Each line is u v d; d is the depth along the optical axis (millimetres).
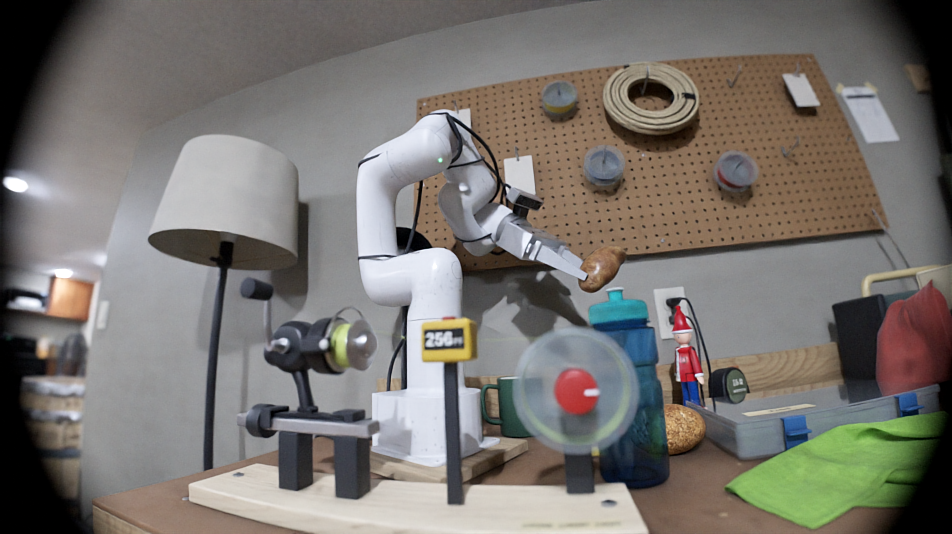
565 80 916
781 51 835
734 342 683
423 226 881
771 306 683
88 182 1707
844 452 257
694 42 898
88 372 1073
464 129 590
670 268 754
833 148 712
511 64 999
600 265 548
